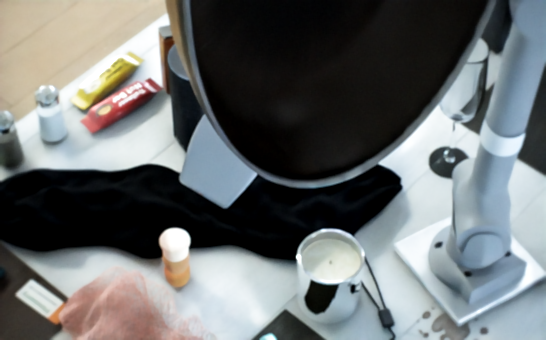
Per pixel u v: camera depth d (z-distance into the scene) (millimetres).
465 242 1515
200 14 595
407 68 713
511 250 1620
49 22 2994
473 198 1504
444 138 1773
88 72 1845
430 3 721
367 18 703
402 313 1587
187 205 1665
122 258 1635
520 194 1711
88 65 2905
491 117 1411
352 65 702
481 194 1496
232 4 610
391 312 1588
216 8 602
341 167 664
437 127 1786
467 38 720
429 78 713
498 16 1828
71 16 3008
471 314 1573
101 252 1640
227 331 1566
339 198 1659
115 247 1636
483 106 1810
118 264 1629
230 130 601
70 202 1646
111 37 2964
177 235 1559
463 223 1507
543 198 1707
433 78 713
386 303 1596
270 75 652
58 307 1581
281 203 1663
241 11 617
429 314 1586
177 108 1691
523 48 1305
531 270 1616
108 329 1566
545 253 1649
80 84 1830
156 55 1869
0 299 1589
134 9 3026
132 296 1597
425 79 712
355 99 696
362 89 701
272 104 657
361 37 705
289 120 663
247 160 589
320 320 1569
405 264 1635
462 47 719
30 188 1665
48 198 1637
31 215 1624
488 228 1493
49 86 1707
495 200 1497
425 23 720
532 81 1352
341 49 694
